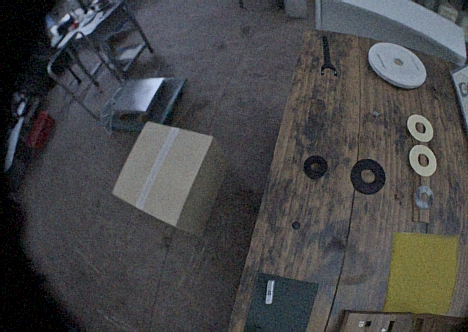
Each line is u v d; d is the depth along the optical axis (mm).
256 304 364
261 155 1418
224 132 1522
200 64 1864
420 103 508
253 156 1421
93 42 1388
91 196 1450
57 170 1632
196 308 1064
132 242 1266
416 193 399
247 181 1357
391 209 410
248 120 1538
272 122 1509
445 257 342
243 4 2190
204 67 1837
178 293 1109
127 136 1637
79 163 1611
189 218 1072
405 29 766
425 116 487
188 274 1156
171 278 1151
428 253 355
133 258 1218
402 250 370
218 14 2243
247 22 2077
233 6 2290
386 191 427
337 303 350
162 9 2623
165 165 1092
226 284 1116
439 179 416
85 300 1083
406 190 420
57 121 1968
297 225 423
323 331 328
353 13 888
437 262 342
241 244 1205
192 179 1045
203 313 1049
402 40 838
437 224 377
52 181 1586
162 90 1552
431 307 302
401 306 321
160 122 1424
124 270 1185
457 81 501
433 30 726
